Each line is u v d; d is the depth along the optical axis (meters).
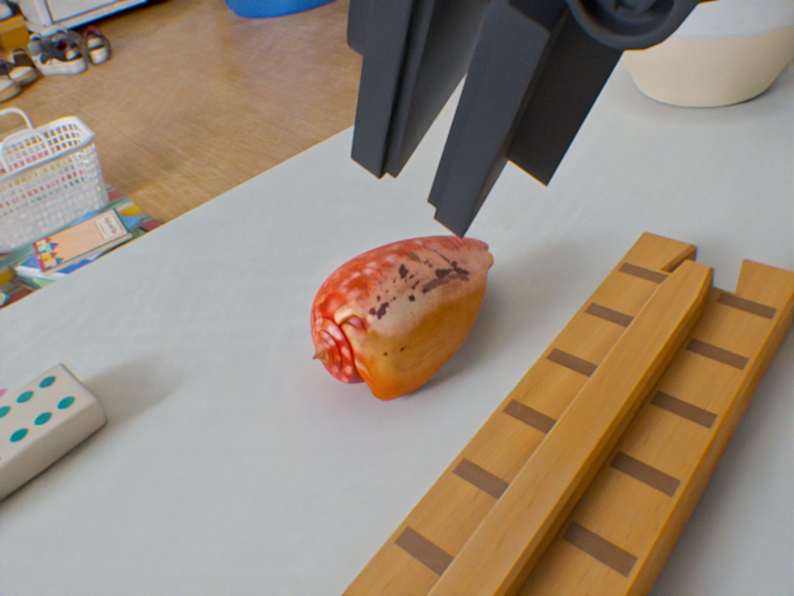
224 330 0.196
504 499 0.120
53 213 1.614
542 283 0.189
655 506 0.120
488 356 0.170
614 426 0.129
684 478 0.124
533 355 0.168
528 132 0.089
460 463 0.134
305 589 0.130
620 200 0.215
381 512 0.140
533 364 0.153
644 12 0.065
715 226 0.196
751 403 0.146
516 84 0.074
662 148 0.235
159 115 2.164
